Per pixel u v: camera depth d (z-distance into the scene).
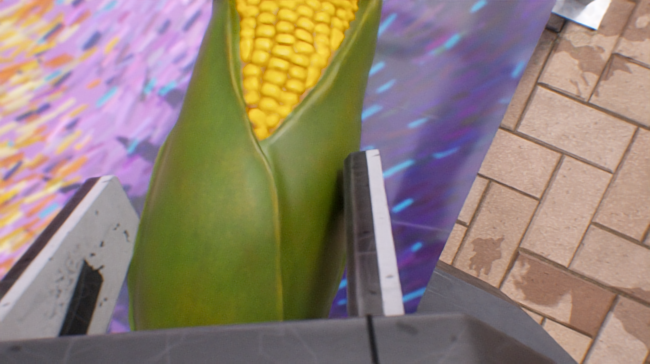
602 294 0.981
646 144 0.959
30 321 0.090
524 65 0.291
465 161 0.297
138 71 0.311
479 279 0.948
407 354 0.056
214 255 0.109
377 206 0.097
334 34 0.125
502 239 0.991
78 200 0.115
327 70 0.121
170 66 0.309
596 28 0.950
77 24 0.313
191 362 0.059
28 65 0.317
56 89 0.316
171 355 0.060
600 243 0.976
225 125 0.113
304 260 0.117
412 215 0.301
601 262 0.978
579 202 0.975
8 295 0.089
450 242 1.001
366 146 0.301
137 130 0.313
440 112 0.296
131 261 0.131
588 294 0.983
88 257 0.110
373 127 0.300
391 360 0.055
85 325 0.106
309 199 0.117
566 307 0.988
